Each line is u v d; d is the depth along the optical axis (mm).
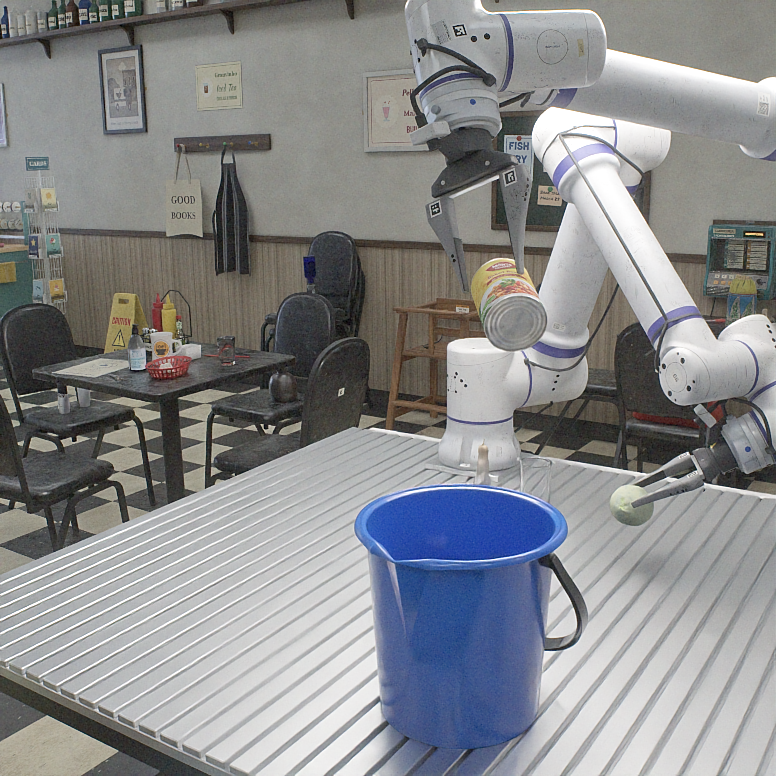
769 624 1442
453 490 1311
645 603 1523
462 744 1148
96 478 3273
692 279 4625
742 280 3949
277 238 6065
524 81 1190
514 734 1169
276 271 6144
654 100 1369
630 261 1645
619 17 4559
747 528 1821
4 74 7338
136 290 6956
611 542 1769
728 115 1402
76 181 7099
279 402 4157
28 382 4096
